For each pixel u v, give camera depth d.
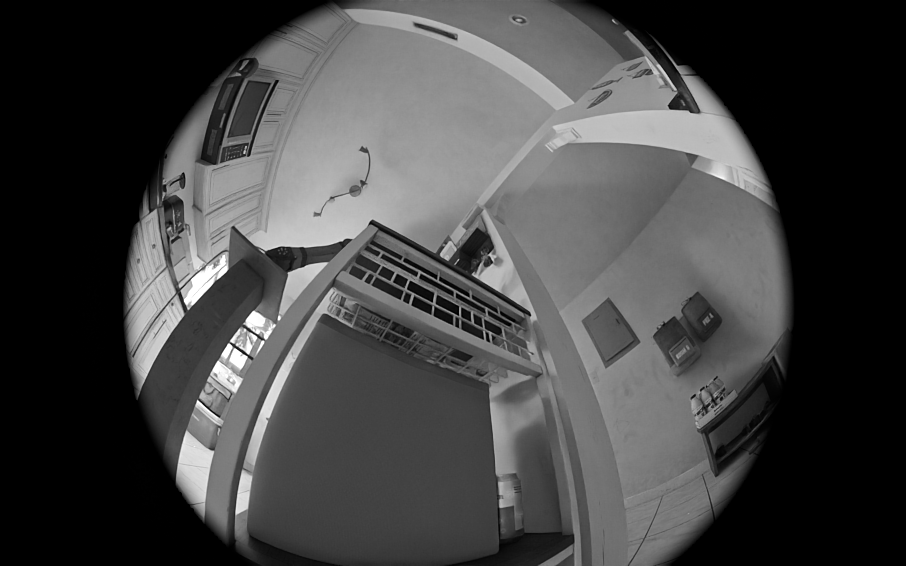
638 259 1.449
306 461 0.104
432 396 0.237
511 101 1.100
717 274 0.645
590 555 0.083
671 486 0.394
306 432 0.122
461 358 0.574
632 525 0.300
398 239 0.350
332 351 0.194
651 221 1.364
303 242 1.932
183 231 0.444
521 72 0.794
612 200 1.329
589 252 1.692
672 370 0.793
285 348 0.126
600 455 0.258
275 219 1.678
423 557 0.084
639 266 1.422
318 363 0.174
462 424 0.232
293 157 1.259
